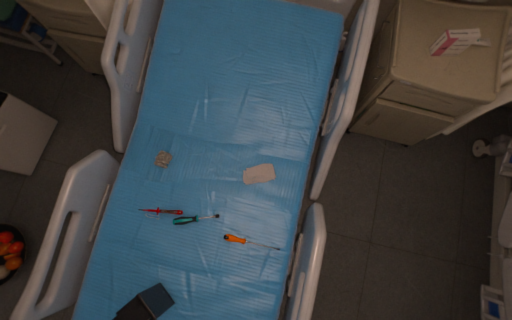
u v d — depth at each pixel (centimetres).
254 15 128.6
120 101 124.7
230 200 125.9
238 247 121.5
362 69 103.3
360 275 178.1
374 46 162.5
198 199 126.0
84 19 139.2
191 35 130.7
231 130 131.0
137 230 123.0
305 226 122.9
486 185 190.4
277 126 129.6
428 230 184.0
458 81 122.8
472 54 125.8
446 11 130.8
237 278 118.8
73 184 106.0
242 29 129.2
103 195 129.0
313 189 128.5
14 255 173.9
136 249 121.4
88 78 207.5
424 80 122.7
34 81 207.3
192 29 130.6
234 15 129.0
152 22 134.4
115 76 116.3
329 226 184.6
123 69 121.3
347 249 181.6
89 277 118.8
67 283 114.6
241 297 117.4
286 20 127.7
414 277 177.7
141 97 134.4
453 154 195.2
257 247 121.5
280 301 118.2
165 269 119.8
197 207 125.0
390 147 196.2
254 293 117.8
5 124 160.8
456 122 155.1
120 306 116.1
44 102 203.6
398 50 125.9
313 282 97.4
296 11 127.5
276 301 117.2
